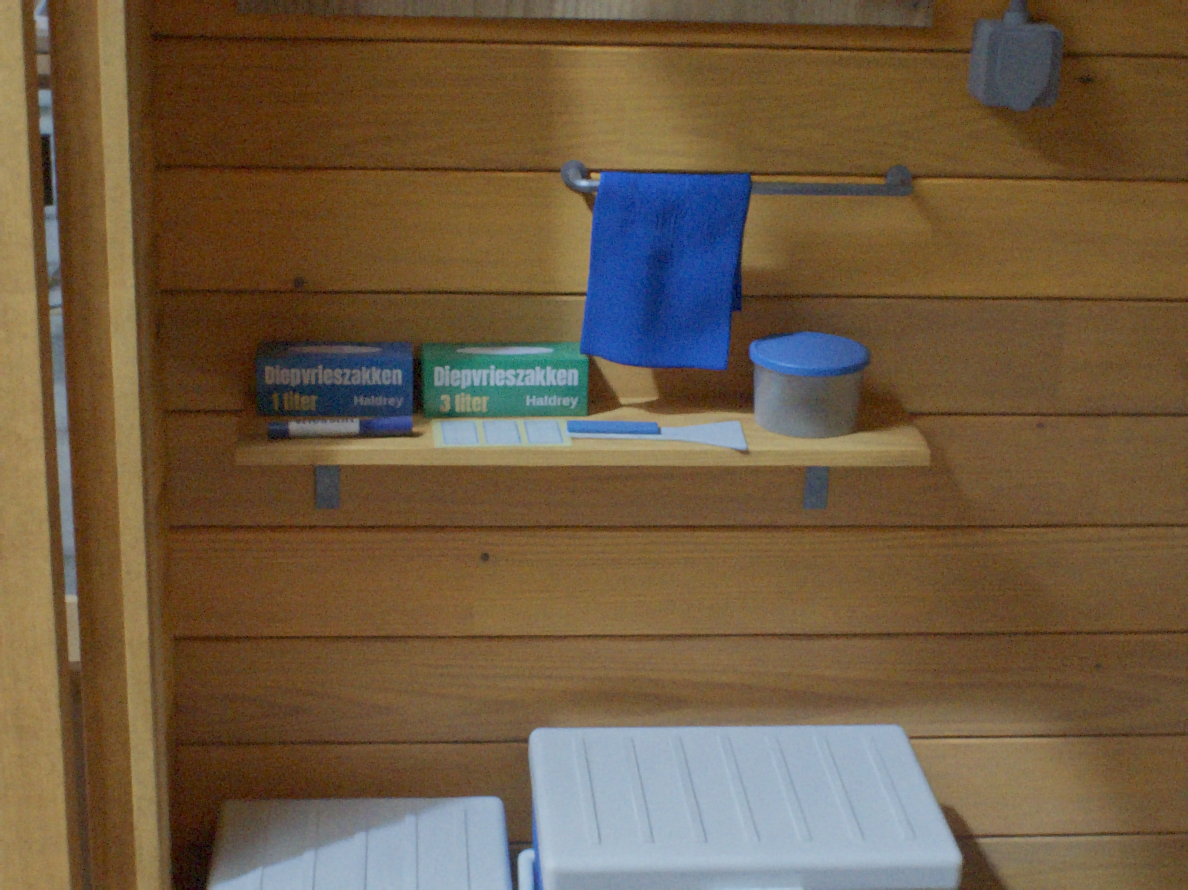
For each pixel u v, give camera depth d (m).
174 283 2.120
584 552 2.253
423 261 2.133
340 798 2.328
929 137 2.132
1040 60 2.053
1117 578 2.314
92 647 1.974
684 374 2.195
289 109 2.071
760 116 2.111
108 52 1.780
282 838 2.180
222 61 2.051
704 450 2.064
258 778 2.312
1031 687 2.350
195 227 2.103
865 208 2.151
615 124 2.102
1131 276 2.198
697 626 2.293
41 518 1.880
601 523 2.244
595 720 2.321
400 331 2.156
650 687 2.313
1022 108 2.068
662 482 2.234
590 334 2.110
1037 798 2.399
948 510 2.271
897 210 2.155
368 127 2.084
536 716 2.314
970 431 2.242
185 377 2.154
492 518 2.232
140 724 1.990
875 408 2.191
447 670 2.287
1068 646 2.337
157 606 1.996
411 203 2.112
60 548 1.921
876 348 2.203
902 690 2.339
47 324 1.848
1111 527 2.296
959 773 2.380
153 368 2.064
